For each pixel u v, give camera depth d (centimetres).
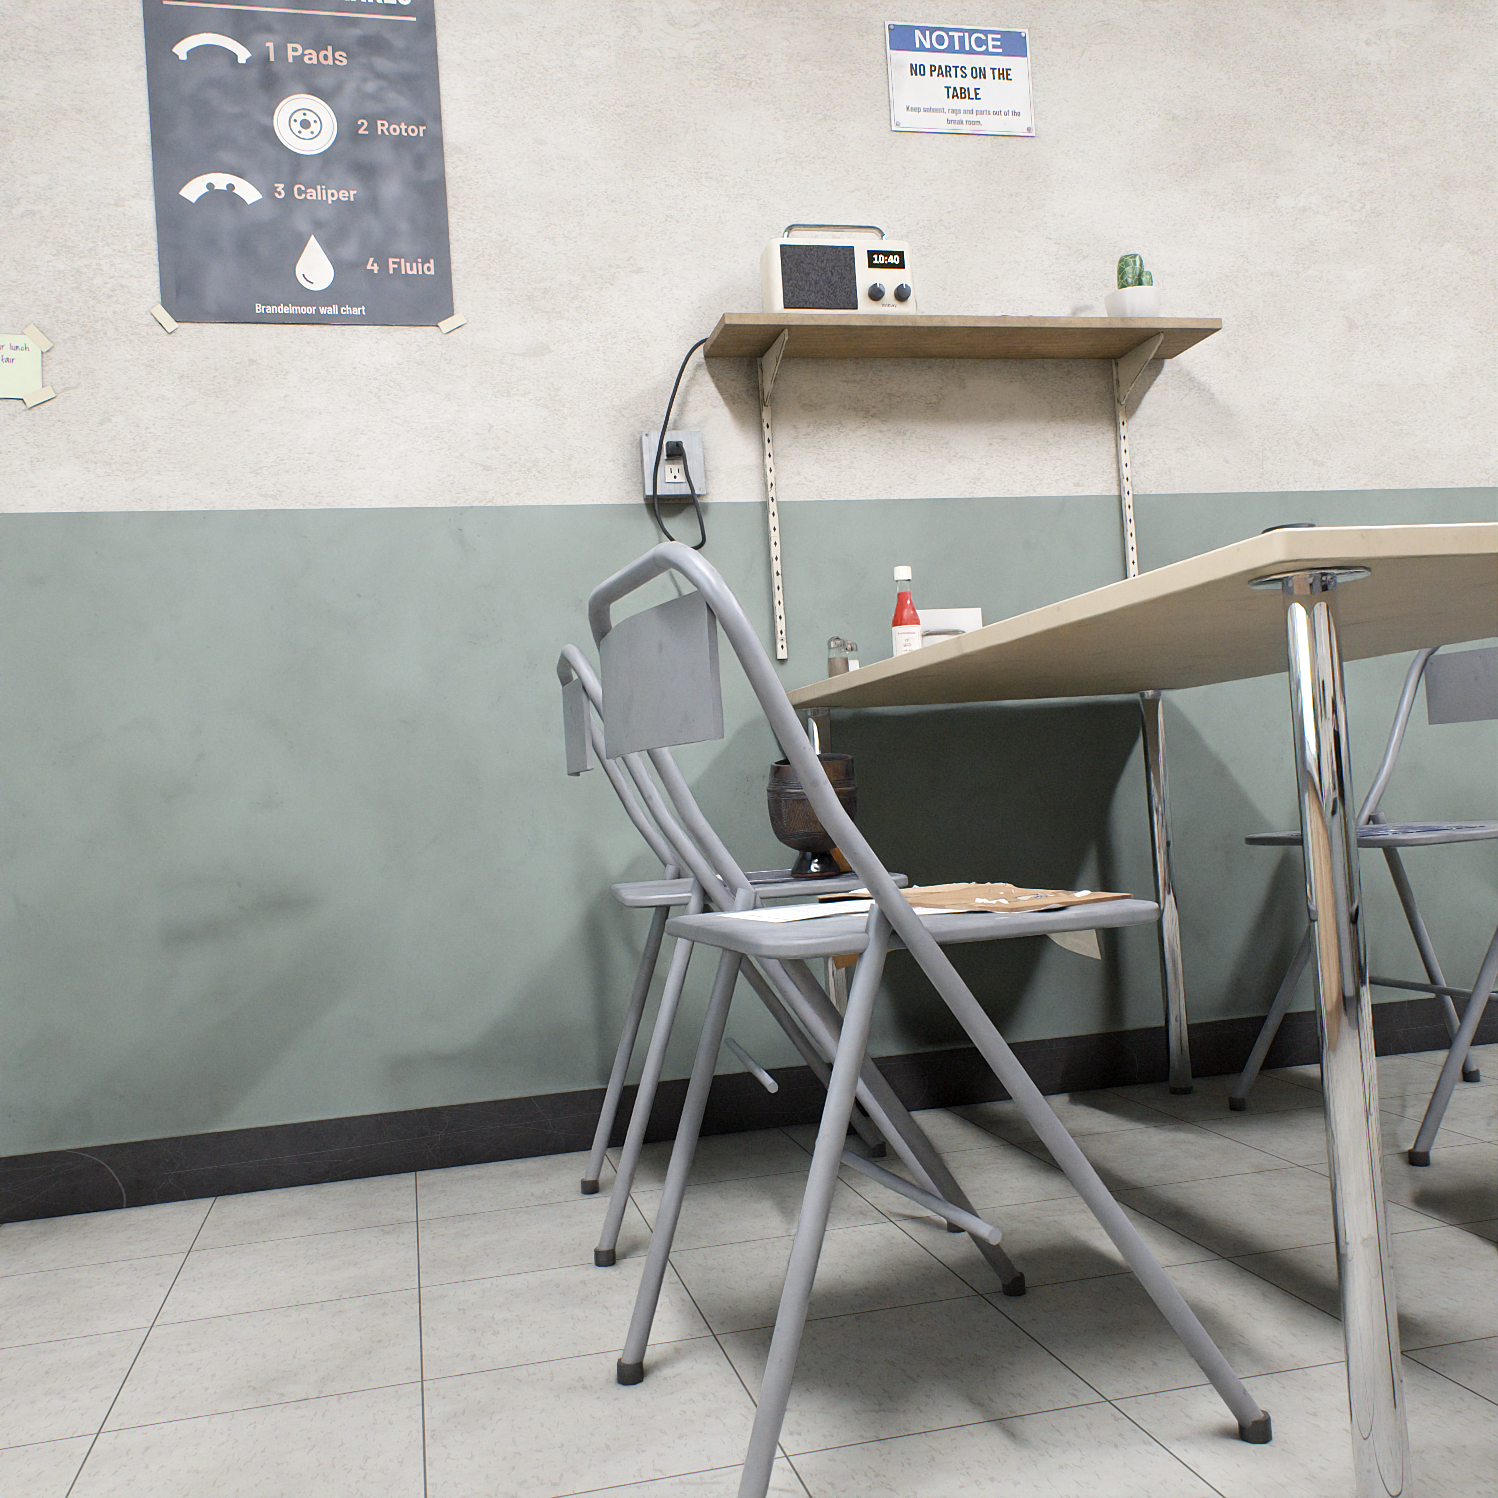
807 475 259.8
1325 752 111.3
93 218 234.4
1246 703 277.7
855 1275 173.4
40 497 230.6
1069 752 268.9
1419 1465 119.2
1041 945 265.9
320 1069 236.2
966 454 266.9
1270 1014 246.8
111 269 234.6
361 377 242.8
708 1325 160.2
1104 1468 121.7
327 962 237.2
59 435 231.7
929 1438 129.2
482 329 247.7
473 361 247.1
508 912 244.2
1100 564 272.1
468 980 242.2
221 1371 156.8
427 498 244.3
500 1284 178.8
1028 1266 172.6
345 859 238.6
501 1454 131.8
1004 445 268.7
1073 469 271.7
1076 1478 120.3
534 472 248.6
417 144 246.3
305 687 238.4
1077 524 271.4
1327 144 287.2
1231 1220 185.3
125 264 235.1
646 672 127.4
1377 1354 109.8
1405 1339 144.7
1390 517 286.7
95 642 231.5
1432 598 136.9
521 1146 242.6
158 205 236.4
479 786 244.1
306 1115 235.4
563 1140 244.2
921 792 261.9
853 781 195.6
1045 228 272.6
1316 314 285.0
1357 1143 110.4
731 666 255.0
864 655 260.7
